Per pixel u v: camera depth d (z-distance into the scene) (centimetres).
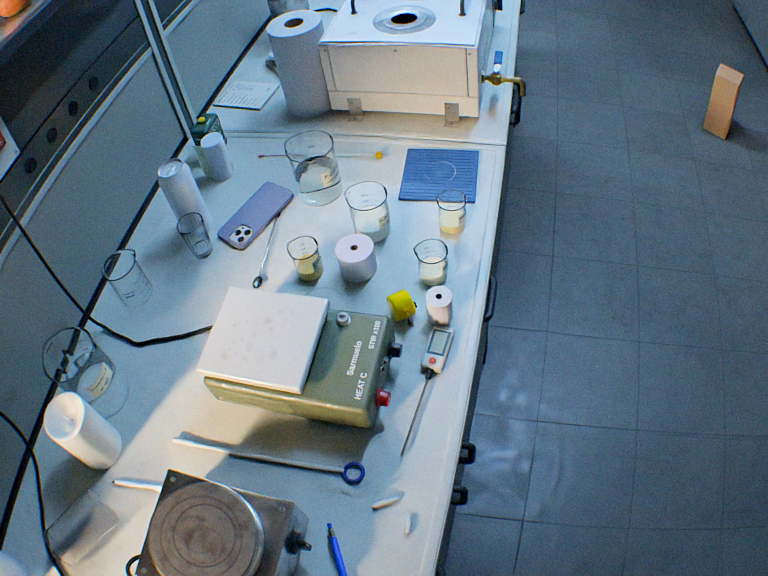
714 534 147.0
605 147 250.6
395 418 91.1
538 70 289.8
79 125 99.5
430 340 96.8
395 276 107.4
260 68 155.0
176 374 99.9
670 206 226.5
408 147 127.6
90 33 96.2
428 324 100.6
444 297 96.5
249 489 86.1
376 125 133.3
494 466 173.7
